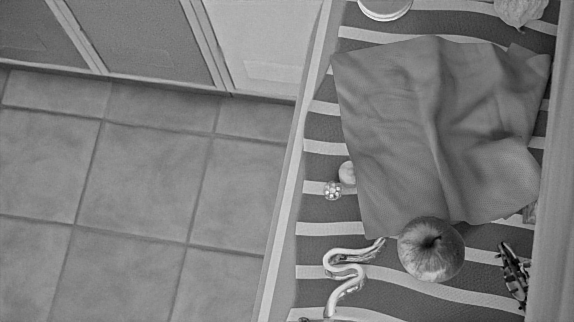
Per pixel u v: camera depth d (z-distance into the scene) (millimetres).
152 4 1789
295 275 1108
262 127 2131
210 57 1955
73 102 2207
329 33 1212
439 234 1040
